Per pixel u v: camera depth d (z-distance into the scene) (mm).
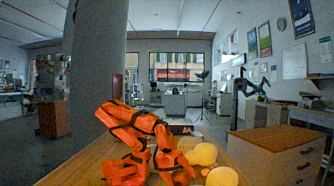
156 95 11257
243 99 6013
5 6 3982
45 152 2583
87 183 431
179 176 429
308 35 2482
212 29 9190
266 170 1022
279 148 998
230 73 7477
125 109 423
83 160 589
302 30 2635
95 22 2327
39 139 3208
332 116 1407
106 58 2426
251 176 1174
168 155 414
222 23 8119
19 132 3389
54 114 3368
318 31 2170
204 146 601
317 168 1125
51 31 8217
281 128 1538
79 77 2350
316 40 2269
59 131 3490
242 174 505
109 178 384
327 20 1868
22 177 1555
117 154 691
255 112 3707
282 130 1456
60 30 8061
